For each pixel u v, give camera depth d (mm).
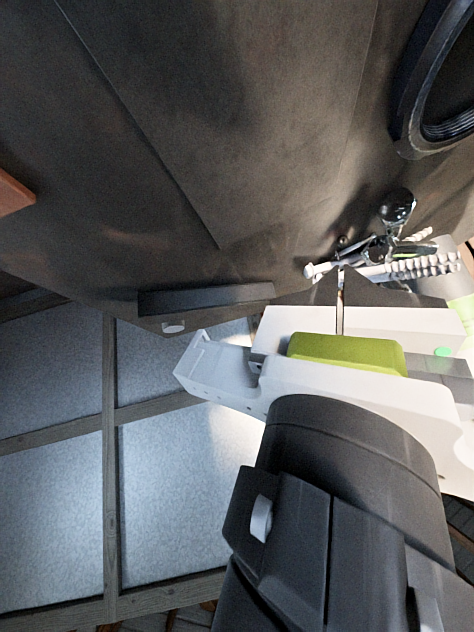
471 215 218
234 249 170
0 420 1213
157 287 195
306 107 80
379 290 86
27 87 60
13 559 1024
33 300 1359
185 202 115
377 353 51
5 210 87
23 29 50
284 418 57
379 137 106
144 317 191
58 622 914
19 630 917
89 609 918
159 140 78
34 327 1349
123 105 70
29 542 1038
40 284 146
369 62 75
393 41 71
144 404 1126
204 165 92
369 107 91
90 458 1116
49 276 141
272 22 57
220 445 1076
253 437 1072
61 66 58
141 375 1205
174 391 1165
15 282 1338
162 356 1222
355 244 207
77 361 1262
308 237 181
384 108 93
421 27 66
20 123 67
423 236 197
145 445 1108
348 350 55
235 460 1053
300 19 58
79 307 1355
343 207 154
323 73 71
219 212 120
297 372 58
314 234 179
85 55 58
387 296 80
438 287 246
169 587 915
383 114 95
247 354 99
